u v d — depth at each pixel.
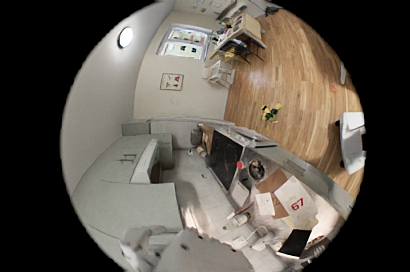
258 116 1.485
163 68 1.361
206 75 1.711
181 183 0.947
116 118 0.817
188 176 1.086
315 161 0.593
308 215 0.168
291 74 0.708
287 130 1.000
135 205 0.281
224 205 0.758
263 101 1.336
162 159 1.040
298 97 0.742
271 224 0.373
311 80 0.449
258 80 1.331
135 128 1.173
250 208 0.589
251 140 0.915
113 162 0.470
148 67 1.172
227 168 0.911
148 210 0.294
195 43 1.380
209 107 2.281
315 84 0.417
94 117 0.310
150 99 1.564
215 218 0.610
